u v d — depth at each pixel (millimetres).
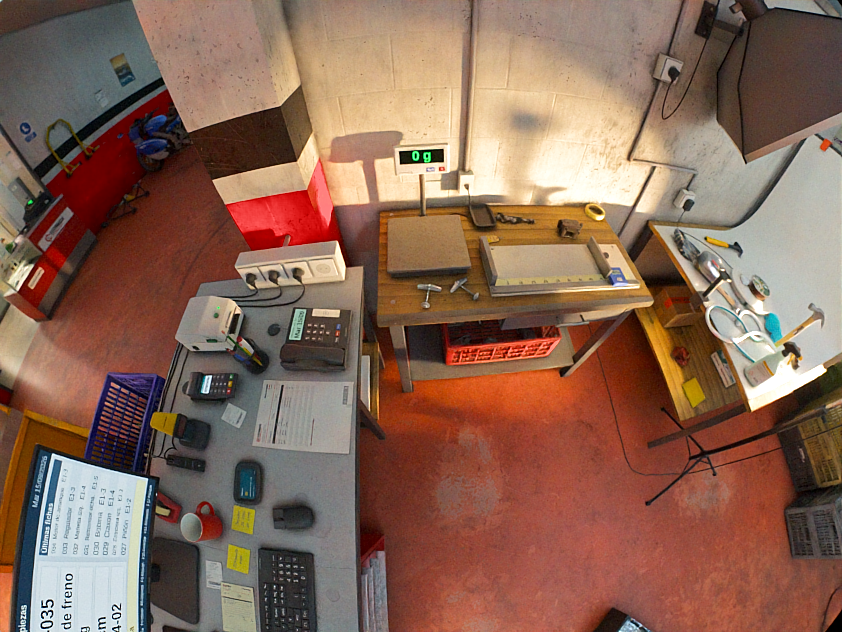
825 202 642
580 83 824
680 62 634
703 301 1018
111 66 2635
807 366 745
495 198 1289
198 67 539
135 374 872
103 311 2222
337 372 870
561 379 1696
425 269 1039
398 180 1198
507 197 1283
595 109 901
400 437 1569
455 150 1088
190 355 918
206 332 820
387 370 1802
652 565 990
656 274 1783
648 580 945
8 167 1661
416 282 1075
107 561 327
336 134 1004
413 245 1104
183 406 808
